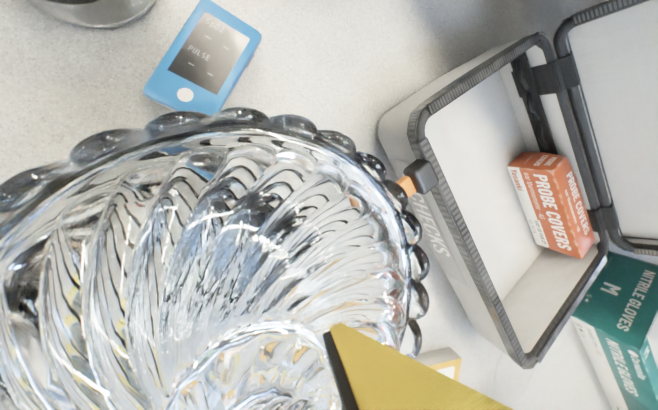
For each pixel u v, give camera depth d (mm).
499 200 283
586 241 276
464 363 284
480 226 271
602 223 280
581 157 263
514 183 289
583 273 277
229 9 179
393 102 238
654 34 206
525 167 269
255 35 155
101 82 151
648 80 220
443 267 242
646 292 352
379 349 58
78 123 147
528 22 320
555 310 258
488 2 289
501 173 283
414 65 247
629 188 266
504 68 273
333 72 212
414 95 217
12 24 136
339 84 215
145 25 159
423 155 174
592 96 247
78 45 147
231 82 150
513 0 307
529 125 284
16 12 136
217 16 146
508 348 226
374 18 228
